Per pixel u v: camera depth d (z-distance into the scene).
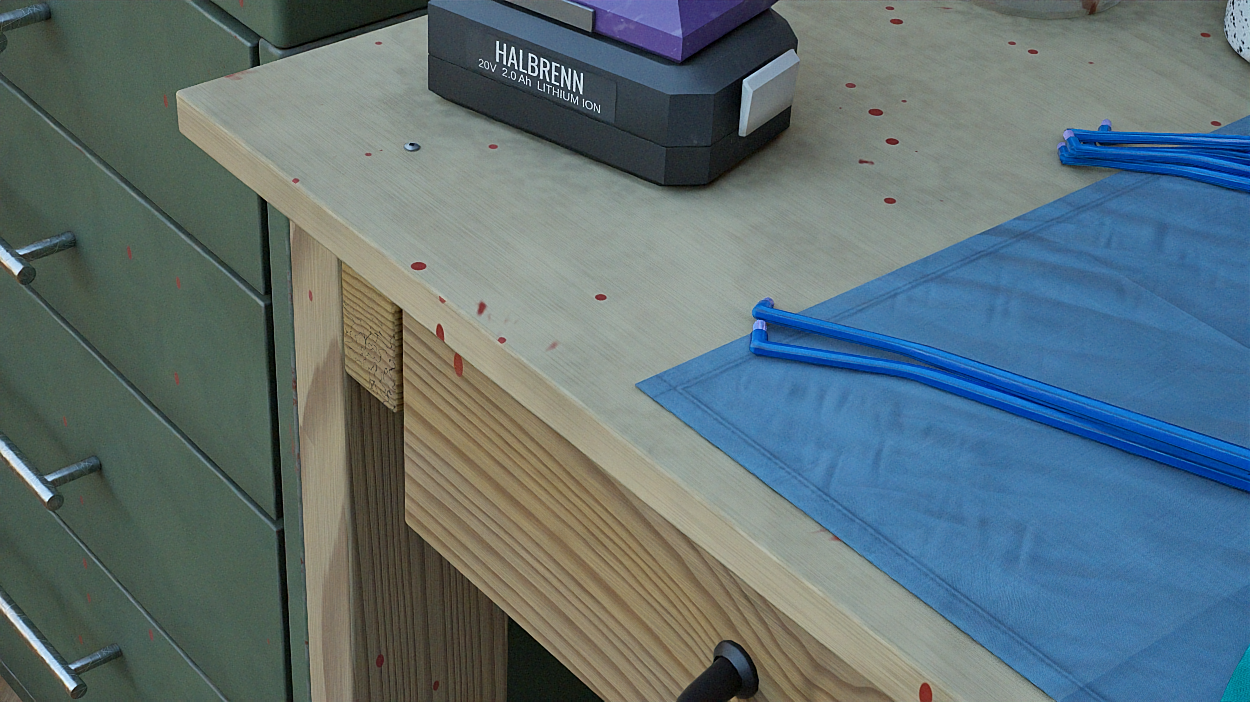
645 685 0.800
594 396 0.717
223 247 1.096
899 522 0.669
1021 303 0.770
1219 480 0.688
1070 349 0.748
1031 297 0.774
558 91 0.829
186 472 1.233
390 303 0.855
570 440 0.725
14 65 1.232
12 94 1.248
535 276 0.773
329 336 0.906
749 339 0.745
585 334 0.746
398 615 1.003
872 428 0.707
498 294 0.763
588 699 1.377
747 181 0.833
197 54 1.047
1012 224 0.813
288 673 1.223
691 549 0.746
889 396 0.722
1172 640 0.630
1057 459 0.698
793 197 0.825
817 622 0.649
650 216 0.809
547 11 0.821
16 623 1.435
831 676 0.706
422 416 0.865
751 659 0.739
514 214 0.807
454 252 0.784
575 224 0.803
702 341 0.745
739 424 0.706
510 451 0.820
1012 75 0.913
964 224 0.814
